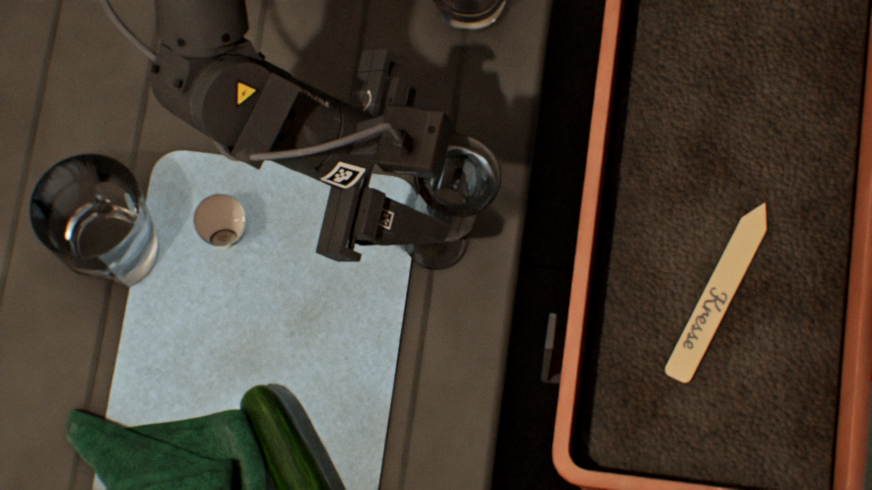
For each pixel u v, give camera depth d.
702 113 1.379
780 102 1.381
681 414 1.319
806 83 1.385
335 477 1.723
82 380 1.752
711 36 1.395
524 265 2.372
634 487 1.280
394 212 1.636
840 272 1.347
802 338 1.334
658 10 1.400
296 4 1.851
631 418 1.318
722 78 1.386
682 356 1.328
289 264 1.777
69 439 1.729
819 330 1.335
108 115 1.821
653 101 1.381
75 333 1.763
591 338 1.334
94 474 1.728
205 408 1.740
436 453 1.733
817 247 1.352
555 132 2.419
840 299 1.341
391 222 1.635
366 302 1.767
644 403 1.321
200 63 1.507
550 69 2.442
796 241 1.353
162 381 1.747
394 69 1.643
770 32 1.395
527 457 2.307
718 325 1.336
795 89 1.384
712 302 1.339
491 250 1.785
